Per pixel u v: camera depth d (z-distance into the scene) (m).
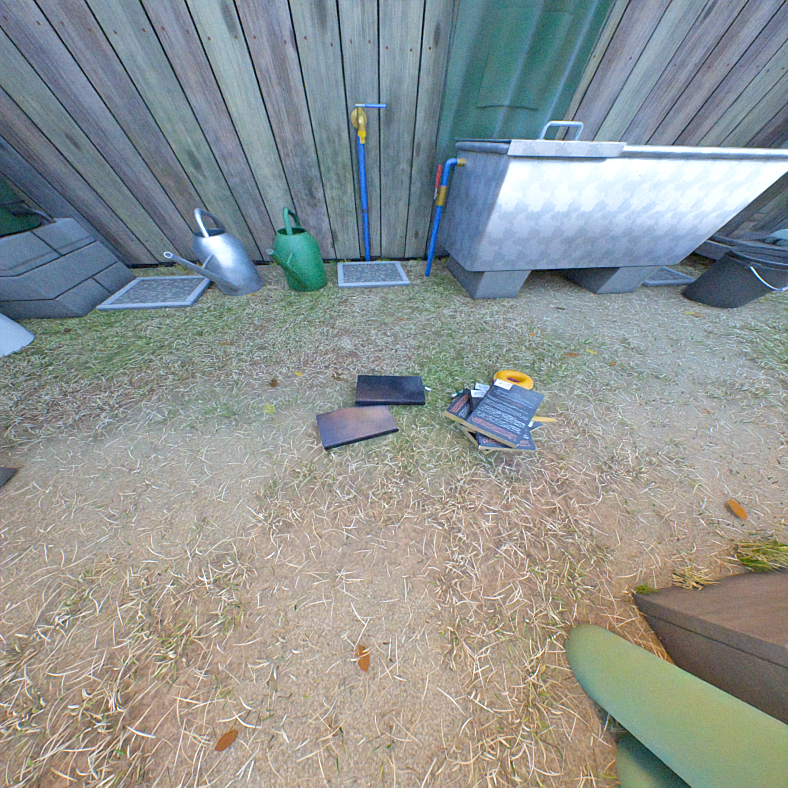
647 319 0.984
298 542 0.425
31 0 0.608
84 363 0.741
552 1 0.664
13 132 0.792
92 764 0.268
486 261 0.896
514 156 0.628
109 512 0.453
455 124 0.863
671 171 0.701
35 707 0.299
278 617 0.358
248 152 0.899
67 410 0.616
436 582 0.390
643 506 0.477
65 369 0.704
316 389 0.681
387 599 0.374
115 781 0.260
